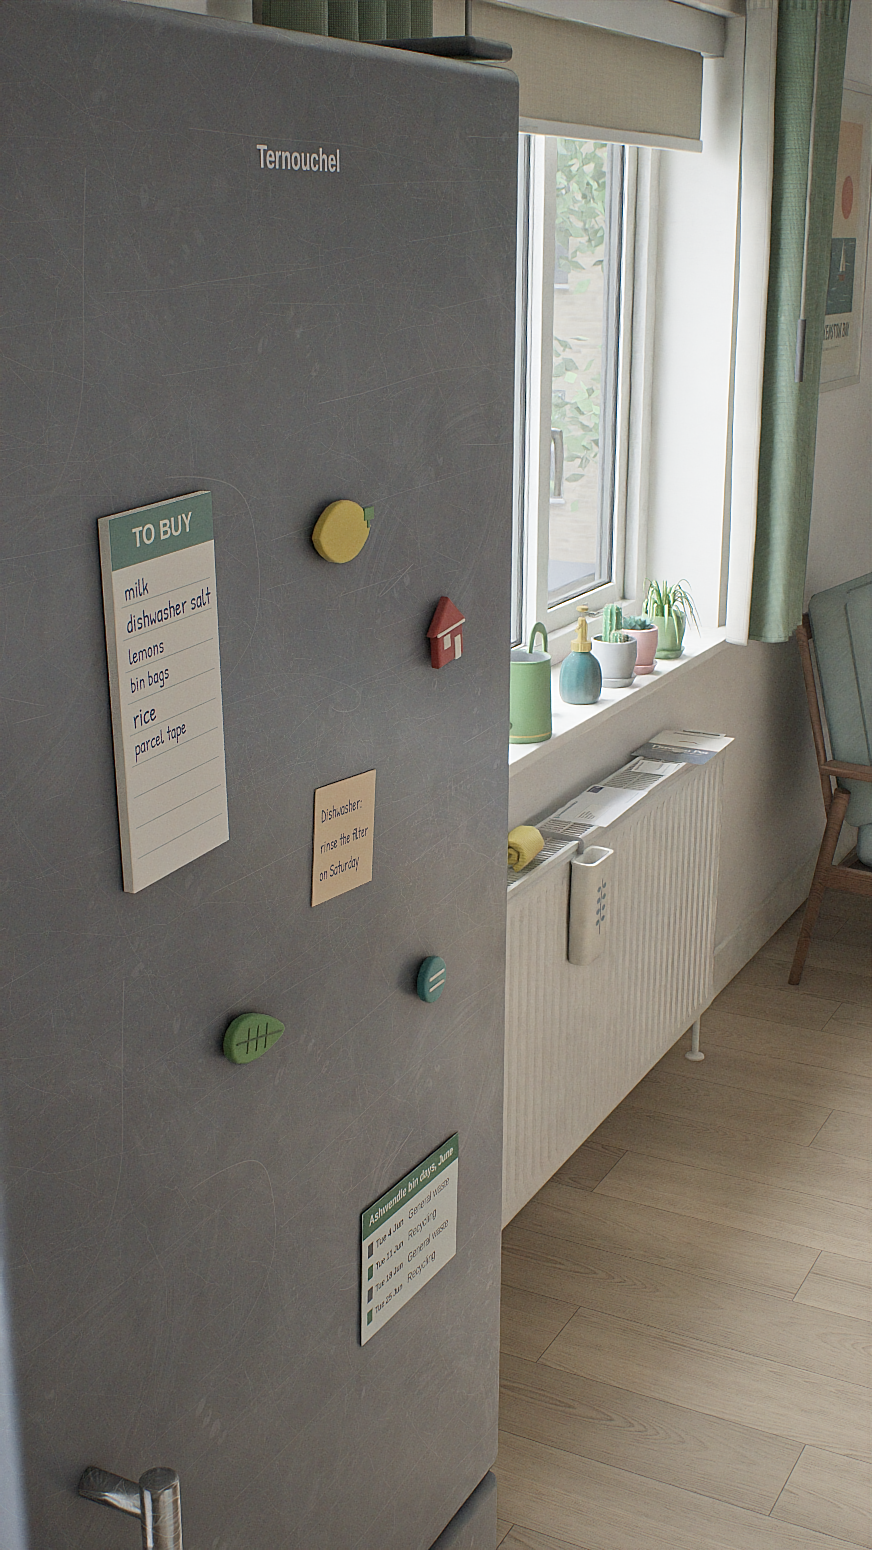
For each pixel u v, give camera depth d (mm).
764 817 4498
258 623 1053
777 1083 3851
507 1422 2751
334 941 1186
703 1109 3736
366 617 1165
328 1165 1221
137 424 925
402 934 1273
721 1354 2920
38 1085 927
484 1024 1421
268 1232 1160
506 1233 3272
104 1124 983
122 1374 1032
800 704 4651
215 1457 1139
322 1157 1212
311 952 1161
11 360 835
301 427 1065
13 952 894
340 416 1103
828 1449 2690
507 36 2873
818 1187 3433
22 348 840
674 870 3522
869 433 4903
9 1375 948
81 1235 978
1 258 819
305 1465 1251
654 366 3884
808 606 4175
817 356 3771
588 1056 3244
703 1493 2595
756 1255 3204
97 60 858
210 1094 1076
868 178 4501
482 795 1360
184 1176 1062
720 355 3811
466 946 1371
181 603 967
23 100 817
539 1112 3059
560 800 3301
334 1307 1257
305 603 1096
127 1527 1058
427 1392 1421
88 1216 981
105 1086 979
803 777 4774
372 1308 1306
